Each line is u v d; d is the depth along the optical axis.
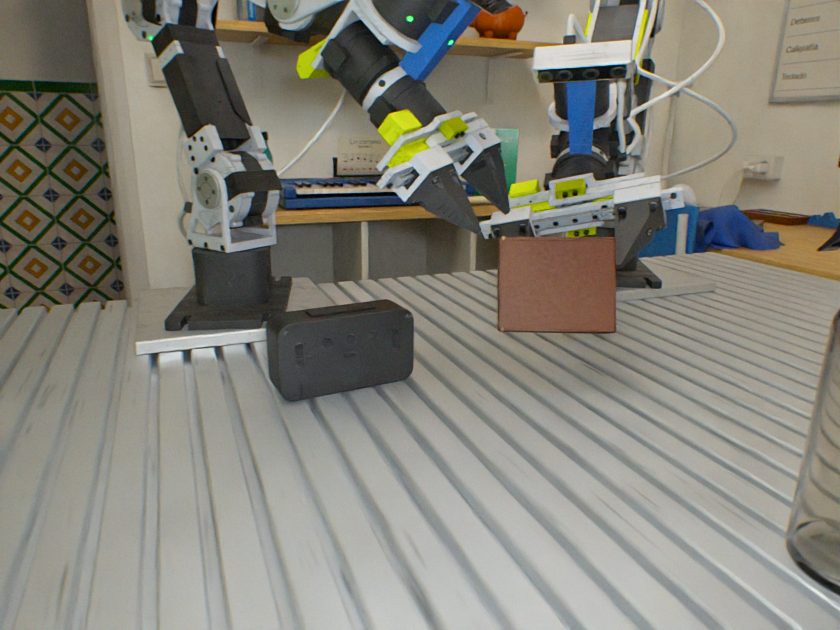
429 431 0.496
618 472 0.440
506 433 0.498
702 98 0.755
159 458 0.452
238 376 0.599
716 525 0.389
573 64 0.581
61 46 2.437
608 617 0.310
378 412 0.527
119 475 0.429
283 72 1.736
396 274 2.011
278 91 1.745
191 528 0.374
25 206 2.538
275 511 0.391
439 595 0.323
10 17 2.355
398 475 0.455
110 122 1.607
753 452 0.474
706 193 2.142
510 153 1.764
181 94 0.699
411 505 0.399
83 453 0.457
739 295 0.916
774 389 0.585
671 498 0.423
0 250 2.549
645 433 0.497
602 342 0.707
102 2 1.529
